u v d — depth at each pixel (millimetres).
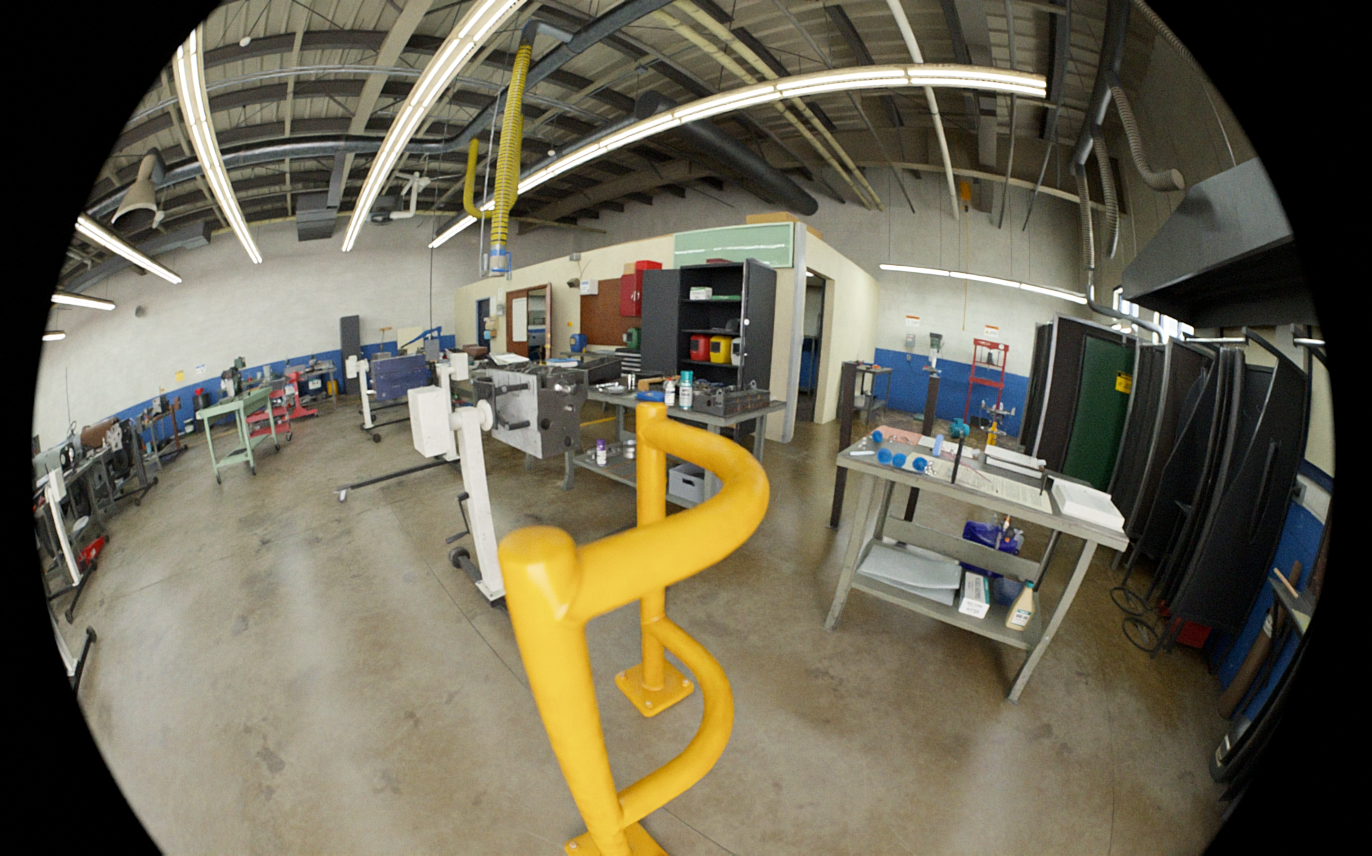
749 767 1057
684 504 2464
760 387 4375
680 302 4346
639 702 1286
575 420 1590
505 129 2140
